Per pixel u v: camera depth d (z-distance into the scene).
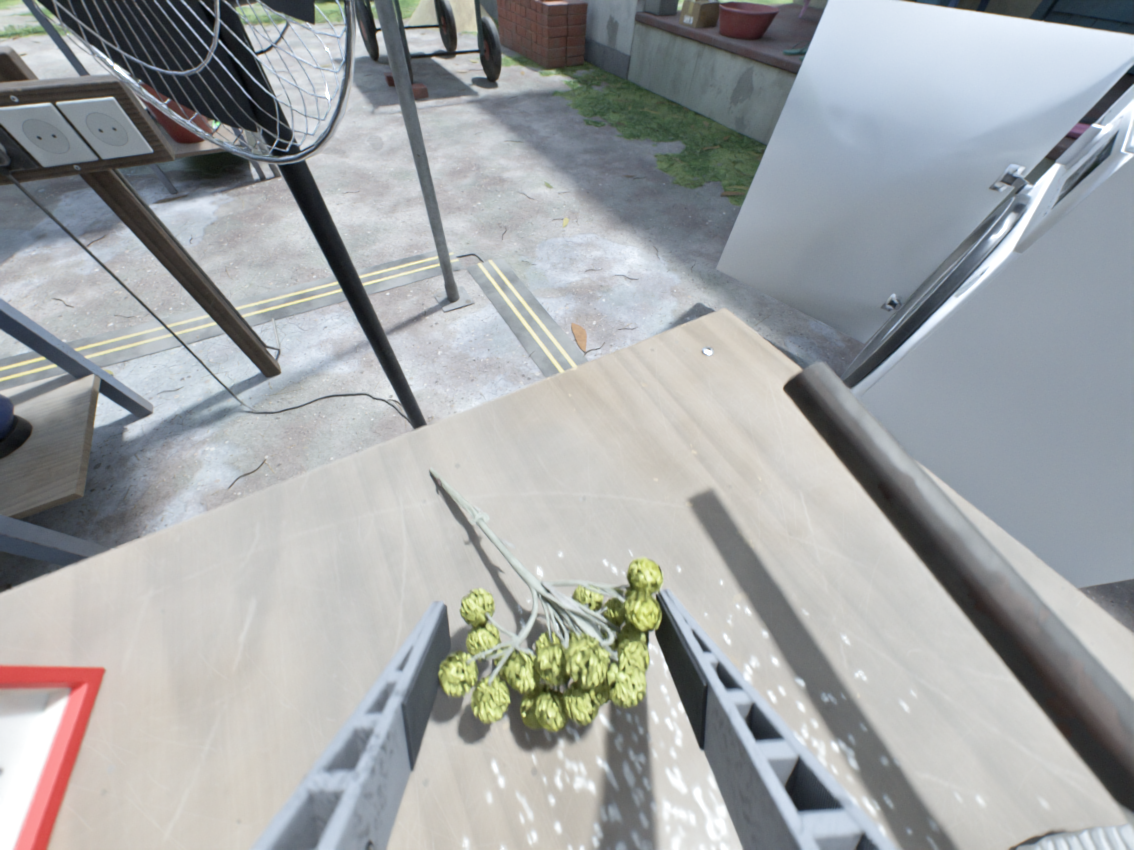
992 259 0.613
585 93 3.144
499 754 0.122
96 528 0.951
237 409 1.176
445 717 0.127
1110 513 0.623
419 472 0.180
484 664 0.136
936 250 1.002
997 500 0.730
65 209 1.817
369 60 3.495
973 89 0.817
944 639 0.146
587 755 0.123
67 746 0.116
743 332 0.246
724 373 0.224
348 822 0.062
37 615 0.140
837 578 0.158
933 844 0.114
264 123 0.398
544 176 2.206
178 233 1.732
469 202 1.995
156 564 0.152
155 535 0.159
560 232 1.852
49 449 0.871
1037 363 0.583
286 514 0.166
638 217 1.964
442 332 1.410
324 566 0.154
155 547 0.156
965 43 0.792
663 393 0.214
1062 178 0.613
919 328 0.723
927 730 0.130
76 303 1.433
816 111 1.013
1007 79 0.781
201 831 0.110
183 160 2.166
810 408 0.128
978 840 0.115
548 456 0.187
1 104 0.623
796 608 0.151
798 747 0.071
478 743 0.124
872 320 1.198
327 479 0.176
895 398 0.756
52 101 0.644
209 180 2.037
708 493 0.179
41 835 0.106
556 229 1.867
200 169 2.108
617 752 0.124
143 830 0.110
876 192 1.021
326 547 0.158
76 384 0.982
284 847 0.061
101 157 0.709
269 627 0.141
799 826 0.059
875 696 0.135
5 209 1.799
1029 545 0.735
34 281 1.499
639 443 0.194
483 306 1.505
